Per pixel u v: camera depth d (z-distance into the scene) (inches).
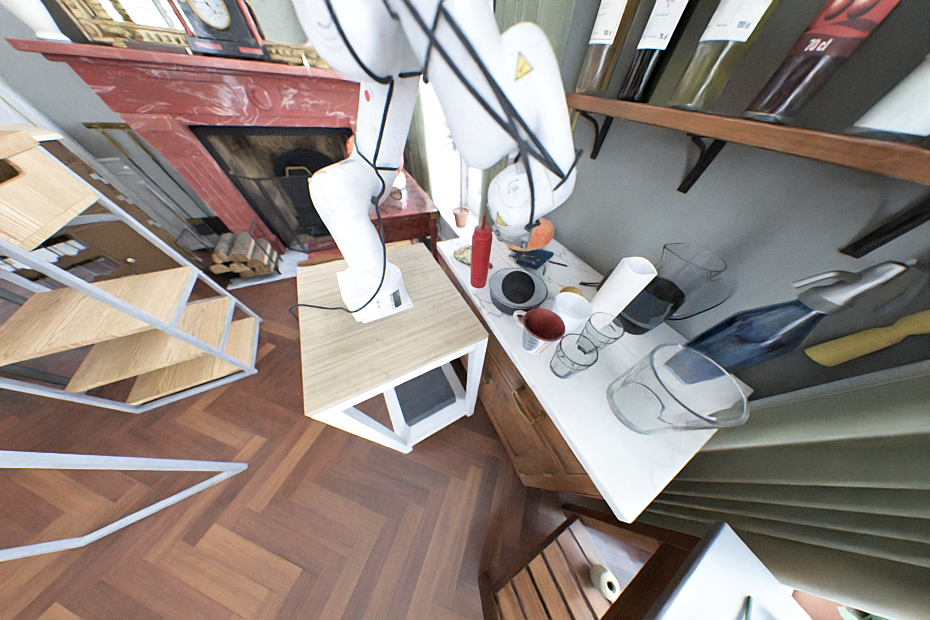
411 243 74.63
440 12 6.15
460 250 26.81
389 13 6.64
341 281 17.79
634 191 22.54
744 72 14.43
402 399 36.19
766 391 18.61
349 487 35.59
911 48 10.18
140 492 33.13
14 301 37.27
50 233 24.12
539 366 18.18
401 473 37.38
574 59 23.44
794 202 14.38
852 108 11.80
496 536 33.23
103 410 39.82
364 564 30.28
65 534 29.77
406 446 34.84
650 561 16.62
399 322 19.14
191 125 50.44
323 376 15.36
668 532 18.16
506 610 23.94
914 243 11.53
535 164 9.65
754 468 17.20
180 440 37.83
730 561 13.57
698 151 17.52
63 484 32.99
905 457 11.47
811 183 13.61
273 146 70.03
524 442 27.39
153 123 45.04
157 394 40.02
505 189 9.87
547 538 29.77
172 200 56.56
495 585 26.60
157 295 35.36
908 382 10.71
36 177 24.74
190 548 29.91
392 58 8.47
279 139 69.53
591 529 34.66
